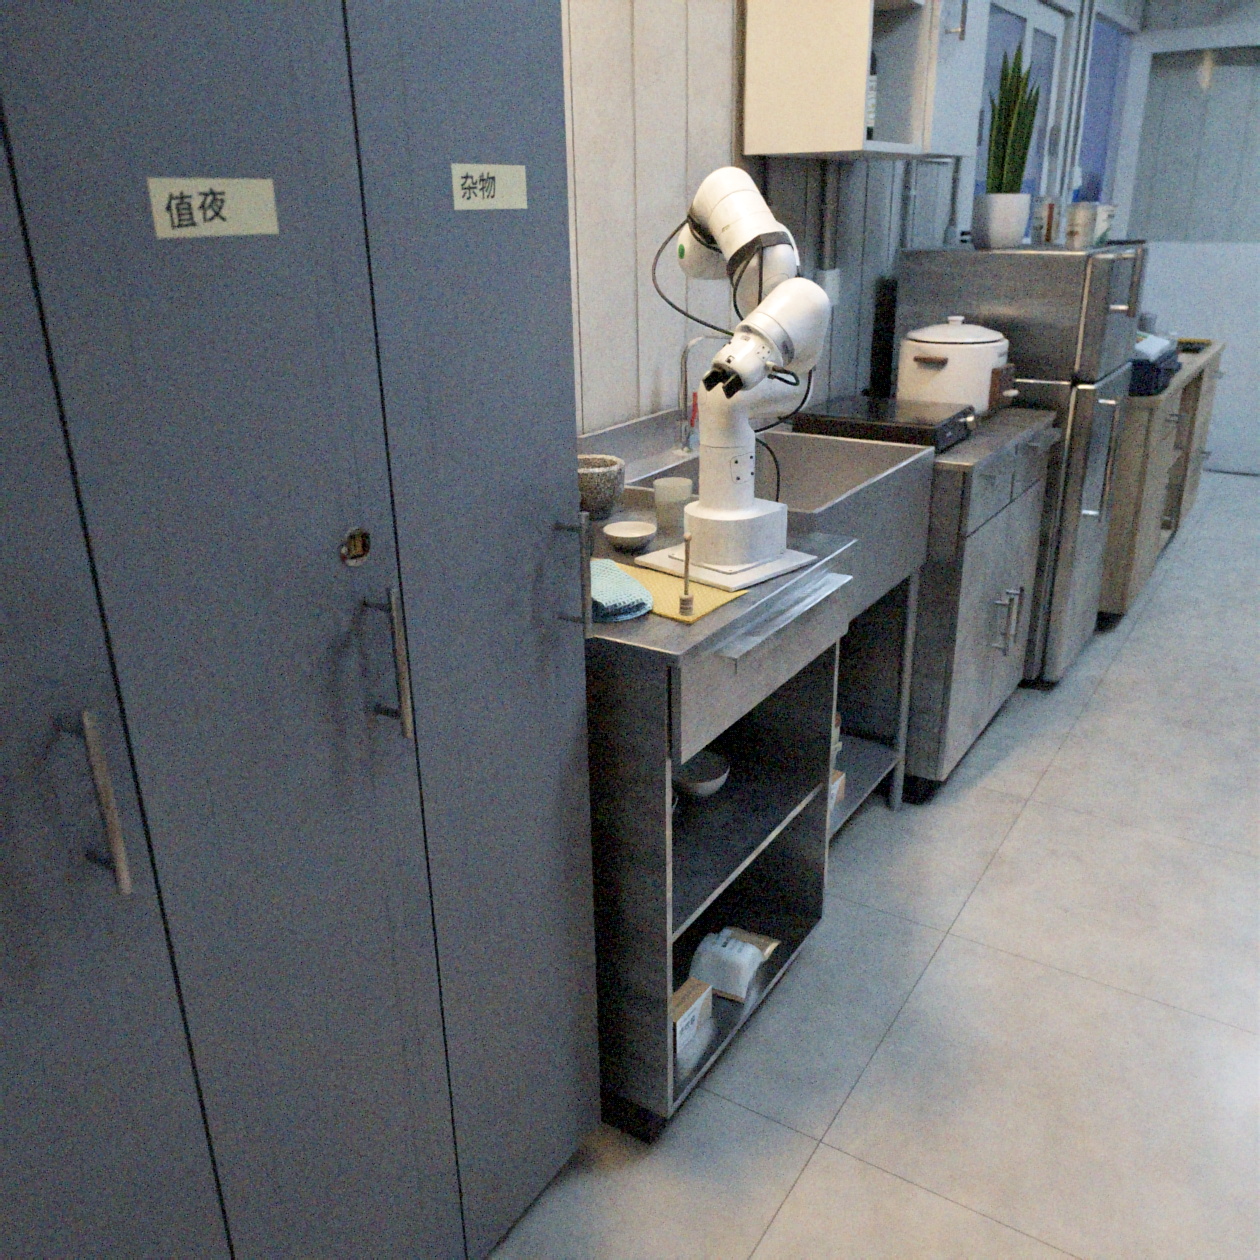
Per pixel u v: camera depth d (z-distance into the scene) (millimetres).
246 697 934
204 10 789
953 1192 1579
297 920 1032
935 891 2266
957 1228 1524
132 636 832
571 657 1340
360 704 1050
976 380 2620
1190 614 3737
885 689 2530
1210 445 5618
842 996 1972
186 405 835
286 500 931
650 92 2035
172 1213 968
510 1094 1405
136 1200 932
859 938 2126
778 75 2227
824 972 2034
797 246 2658
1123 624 3660
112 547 805
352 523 999
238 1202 1034
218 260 835
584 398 2035
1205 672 3282
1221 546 4452
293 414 921
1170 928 2139
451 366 1070
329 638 1001
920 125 2427
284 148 866
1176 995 1960
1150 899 2229
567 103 1842
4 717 760
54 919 820
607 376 2085
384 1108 1193
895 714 2492
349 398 969
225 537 886
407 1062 1213
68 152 727
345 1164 1155
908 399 2703
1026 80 2804
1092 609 3399
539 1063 1452
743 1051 1848
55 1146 856
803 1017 1923
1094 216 2820
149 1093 923
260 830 973
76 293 749
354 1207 1181
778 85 2234
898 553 2205
